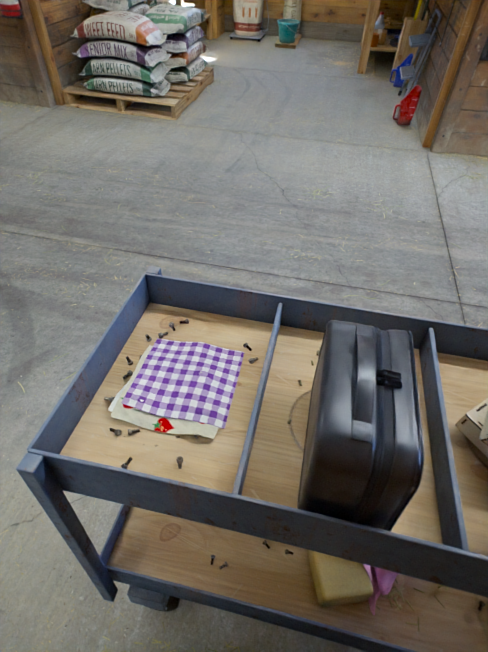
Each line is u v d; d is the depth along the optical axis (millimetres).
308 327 849
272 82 4449
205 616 1060
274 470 634
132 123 3476
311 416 601
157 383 729
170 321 859
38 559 1142
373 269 2132
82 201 2531
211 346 803
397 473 457
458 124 3093
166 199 2588
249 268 2106
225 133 3396
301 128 3527
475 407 661
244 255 2187
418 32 4241
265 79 4519
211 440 667
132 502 607
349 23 5800
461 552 492
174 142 3228
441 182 2865
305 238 2322
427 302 1958
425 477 635
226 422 691
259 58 5143
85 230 2305
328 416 485
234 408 711
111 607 1069
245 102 3962
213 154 3095
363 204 2619
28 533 1187
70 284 1970
